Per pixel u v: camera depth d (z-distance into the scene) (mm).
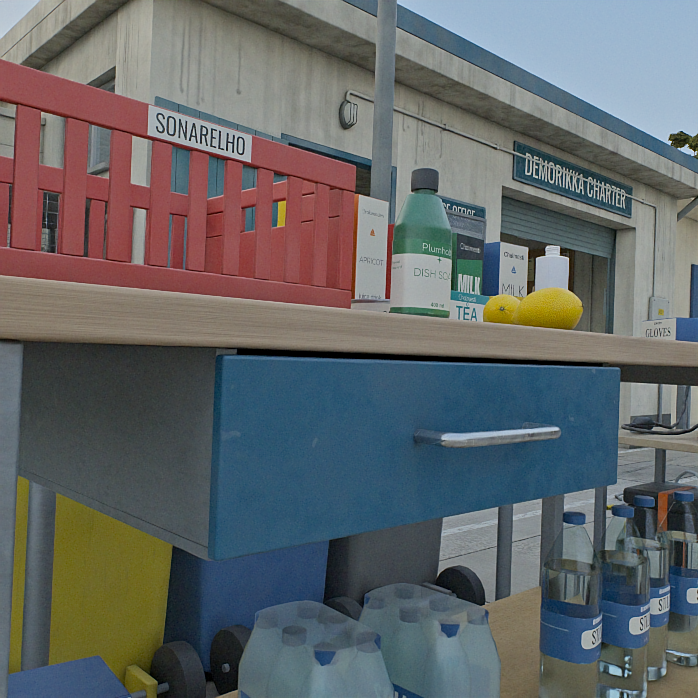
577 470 686
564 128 5466
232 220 680
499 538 2093
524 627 1464
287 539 449
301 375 455
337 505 477
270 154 709
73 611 1470
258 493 434
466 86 4676
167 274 631
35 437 647
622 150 6090
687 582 1302
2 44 4873
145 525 484
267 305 437
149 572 1581
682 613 1303
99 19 3916
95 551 1494
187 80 3619
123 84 3703
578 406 685
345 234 785
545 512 1736
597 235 6894
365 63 4368
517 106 5045
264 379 436
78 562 1471
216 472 418
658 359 800
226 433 418
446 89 4741
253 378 430
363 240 1140
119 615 1539
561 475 666
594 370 705
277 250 877
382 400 505
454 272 1302
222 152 669
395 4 2752
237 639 1606
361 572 2033
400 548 2132
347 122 4300
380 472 505
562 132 5537
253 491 431
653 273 7182
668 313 7325
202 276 656
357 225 1131
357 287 1133
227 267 676
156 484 475
